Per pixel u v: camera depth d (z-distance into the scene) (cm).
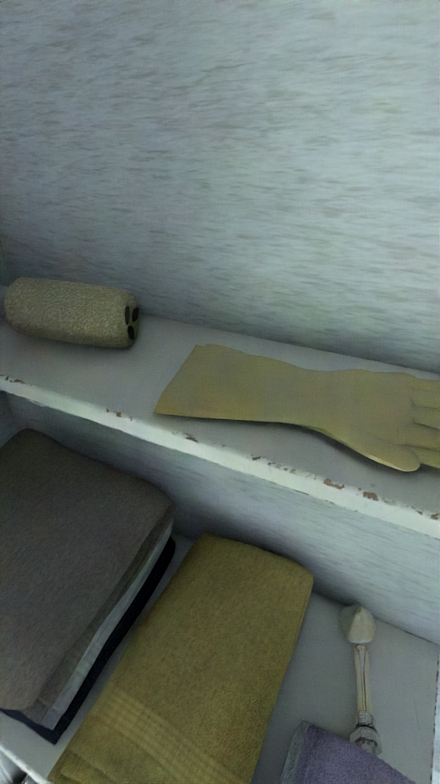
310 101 36.8
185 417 38.4
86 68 44.5
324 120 36.9
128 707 48.6
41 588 53.5
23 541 59.0
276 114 38.4
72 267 58.4
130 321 47.3
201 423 37.6
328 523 58.6
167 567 70.6
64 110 47.9
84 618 51.2
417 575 55.7
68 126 48.6
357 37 33.4
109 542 58.0
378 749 48.8
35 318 47.4
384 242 39.2
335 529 58.6
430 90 32.8
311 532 60.9
